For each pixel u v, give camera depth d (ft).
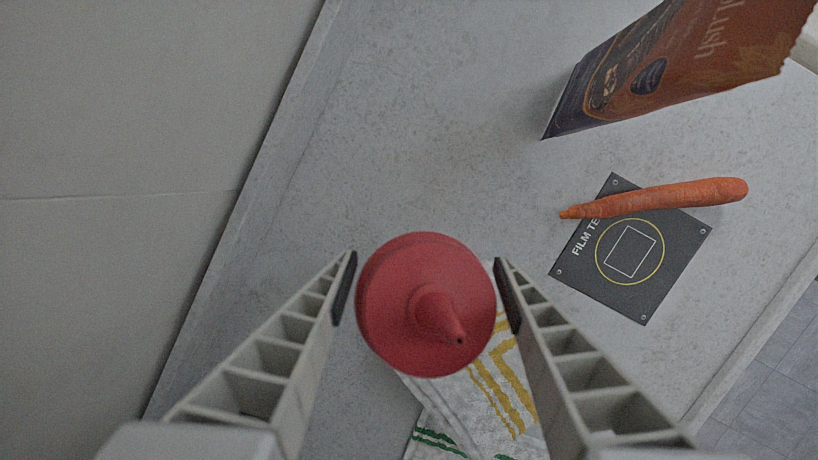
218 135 0.687
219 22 0.544
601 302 1.053
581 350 0.268
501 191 1.010
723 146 0.972
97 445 0.845
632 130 0.972
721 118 0.960
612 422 0.237
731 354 1.067
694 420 1.074
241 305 1.091
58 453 0.708
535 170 0.997
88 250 0.524
